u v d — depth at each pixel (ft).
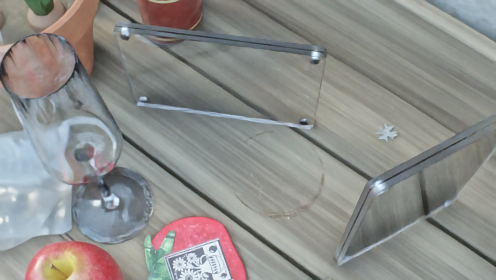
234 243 1.864
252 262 1.838
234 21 2.224
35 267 1.591
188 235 1.856
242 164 1.980
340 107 2.070
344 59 2.123
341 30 2.009
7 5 1.817
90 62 2.044
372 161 1.983
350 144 2.009
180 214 1.904
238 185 1.948
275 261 1.839
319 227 1.888
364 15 1.875
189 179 1.957
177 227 1.867
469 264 1.835
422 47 1.811
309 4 2.014
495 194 1.933
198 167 1.975
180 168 1.973
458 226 1.886
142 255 1.846
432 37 1.749
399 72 1.976
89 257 1.611
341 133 2.027
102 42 2.187
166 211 1.908
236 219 1.923
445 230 1.907
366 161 1.983
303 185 1.948
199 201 1.922
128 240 1.866
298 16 2.107
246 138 2.020
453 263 1.837
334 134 2.025
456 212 1.907
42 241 1.864
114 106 2.072
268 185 1.948
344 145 2.008
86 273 1.573
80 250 1.622
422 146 2.007
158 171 1.966
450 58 1.766
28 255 1.844
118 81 2.115
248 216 1.903
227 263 1.833
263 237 1.882
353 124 2.042
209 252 1.847
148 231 1.879
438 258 1.844
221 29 2.208
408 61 1.904
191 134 2.026
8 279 1.810
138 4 2.100
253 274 1.822
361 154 1.994
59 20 1.656
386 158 1.988
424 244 1.863
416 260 1.841
